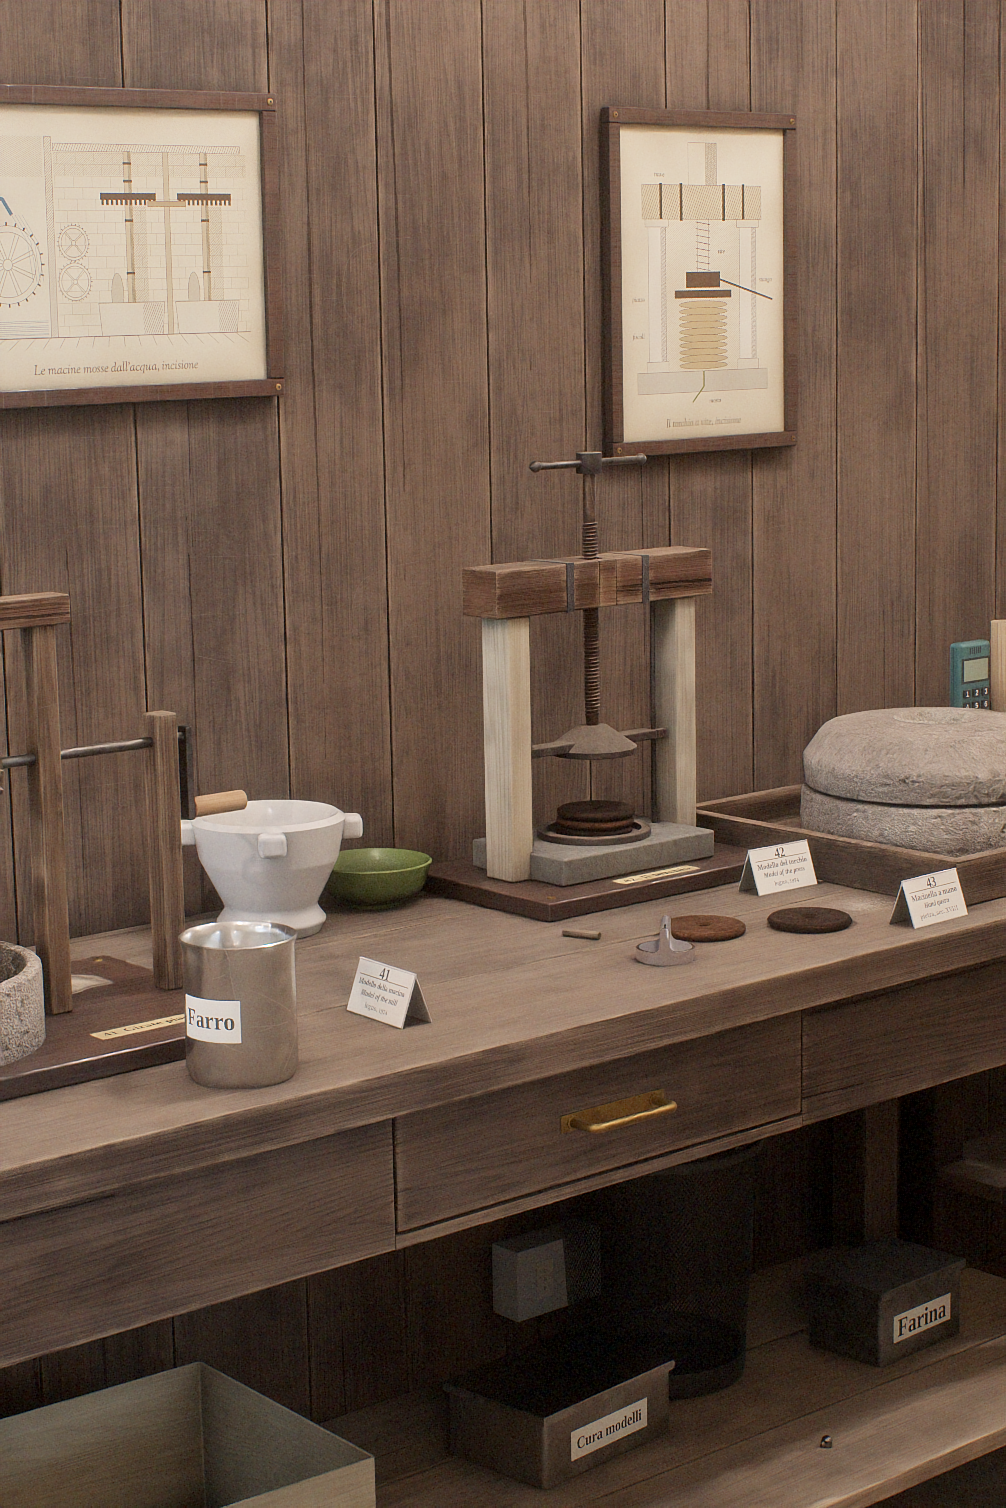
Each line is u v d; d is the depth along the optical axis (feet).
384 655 9.720
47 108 8.542
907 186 11.220
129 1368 9.354
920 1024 8.976
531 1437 9.146
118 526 8.934
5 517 8.655
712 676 10.809
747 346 10.677
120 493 8.924
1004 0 11.482
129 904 9.134
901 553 11.457
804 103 10.773
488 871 9.466
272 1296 9.726
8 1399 9.046
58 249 8.628
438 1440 9.563
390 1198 7.569
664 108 10.289
